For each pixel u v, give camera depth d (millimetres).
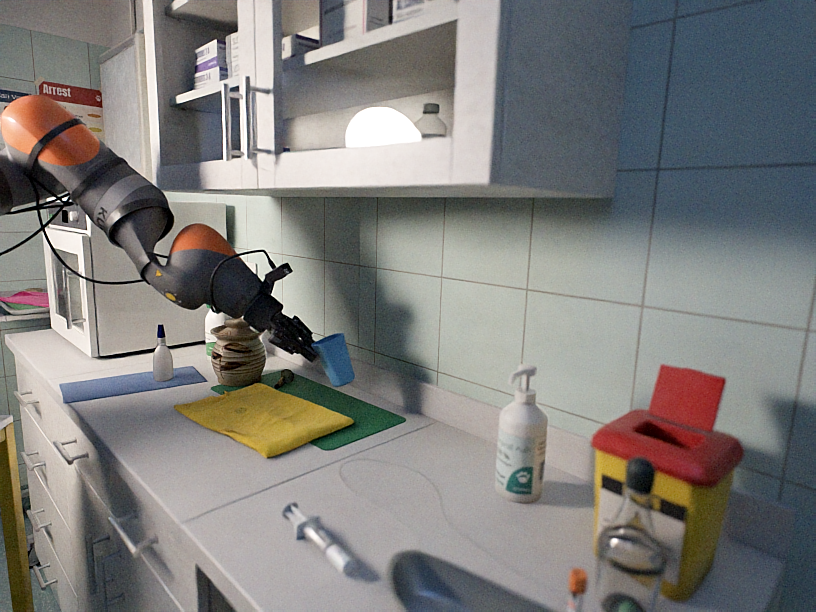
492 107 554
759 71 647
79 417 1057
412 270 1111
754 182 663
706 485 542
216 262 1009
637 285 780
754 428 691
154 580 880
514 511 762
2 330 2135
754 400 688
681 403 650
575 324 858
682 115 713
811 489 654
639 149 758
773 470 681
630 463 540
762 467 690
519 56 570
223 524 709
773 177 648
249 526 706
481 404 998
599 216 810
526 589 604
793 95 626
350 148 725
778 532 672
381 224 1164
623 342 804
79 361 1414
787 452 668
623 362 807
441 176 614
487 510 762
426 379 1115
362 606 570
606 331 822
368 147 698
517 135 589
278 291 1503
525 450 765
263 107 871
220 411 1077
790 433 664
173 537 790
